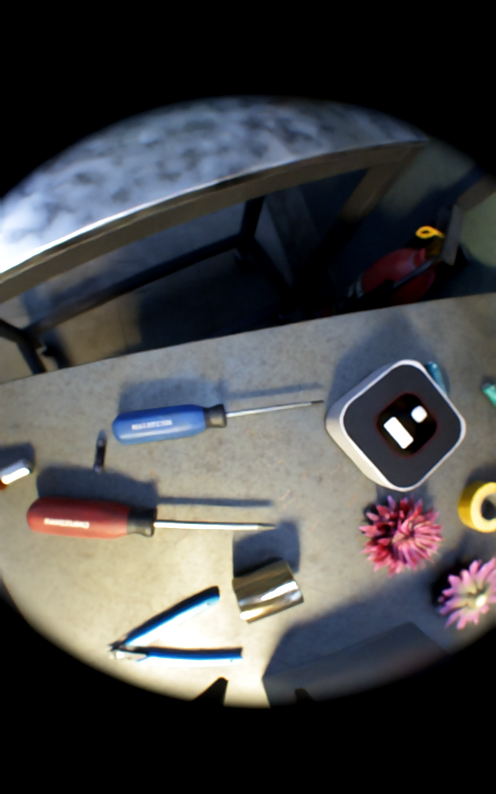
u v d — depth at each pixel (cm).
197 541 25.3
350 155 32.6
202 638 24.4
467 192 38.0
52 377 24.4
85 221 24.8
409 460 25.4
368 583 27.7
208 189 28.1
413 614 28.3
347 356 29.5
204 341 27.0
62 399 24.4
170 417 23.3
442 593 29.1
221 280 115.7
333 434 26.8
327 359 29.1
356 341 29.8
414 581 28.6
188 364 26.6
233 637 24.9
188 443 26.0
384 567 28.2
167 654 23.3
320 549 27.2
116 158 25.9
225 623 25.0
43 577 22.5
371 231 67.7
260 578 23.1
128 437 22.8
